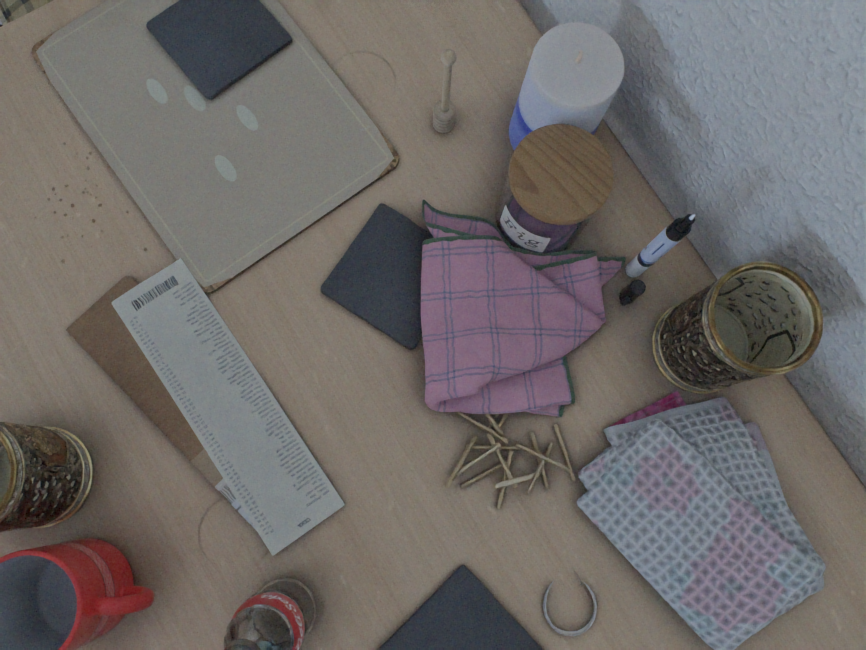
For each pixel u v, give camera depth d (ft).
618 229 2.087
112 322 1.986
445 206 2.089
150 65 2.139
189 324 1.993
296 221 2.056
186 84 2.130
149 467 1.928
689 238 2.224
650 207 2.103
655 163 2.167
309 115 2.120
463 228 2.072
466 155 2.121
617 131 2.264
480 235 1.972
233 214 2.056
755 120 1.683
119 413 1.954
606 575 1.901
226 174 2.079
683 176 2.072
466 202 2.093
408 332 1.995
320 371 1.988
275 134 2.106
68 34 2.153
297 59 2.154
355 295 2.012
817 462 1.970
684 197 2.126
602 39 1.789
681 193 2.129
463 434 1.964
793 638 1.881
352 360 1.996
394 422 1.966
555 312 1.963
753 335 1.945
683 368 1.873
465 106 2.151
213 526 1.902
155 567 1.879
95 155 2.095
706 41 1.688
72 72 2.129
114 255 2.039
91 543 1.806
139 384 1.954
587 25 1.798
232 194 2.067
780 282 1.703
